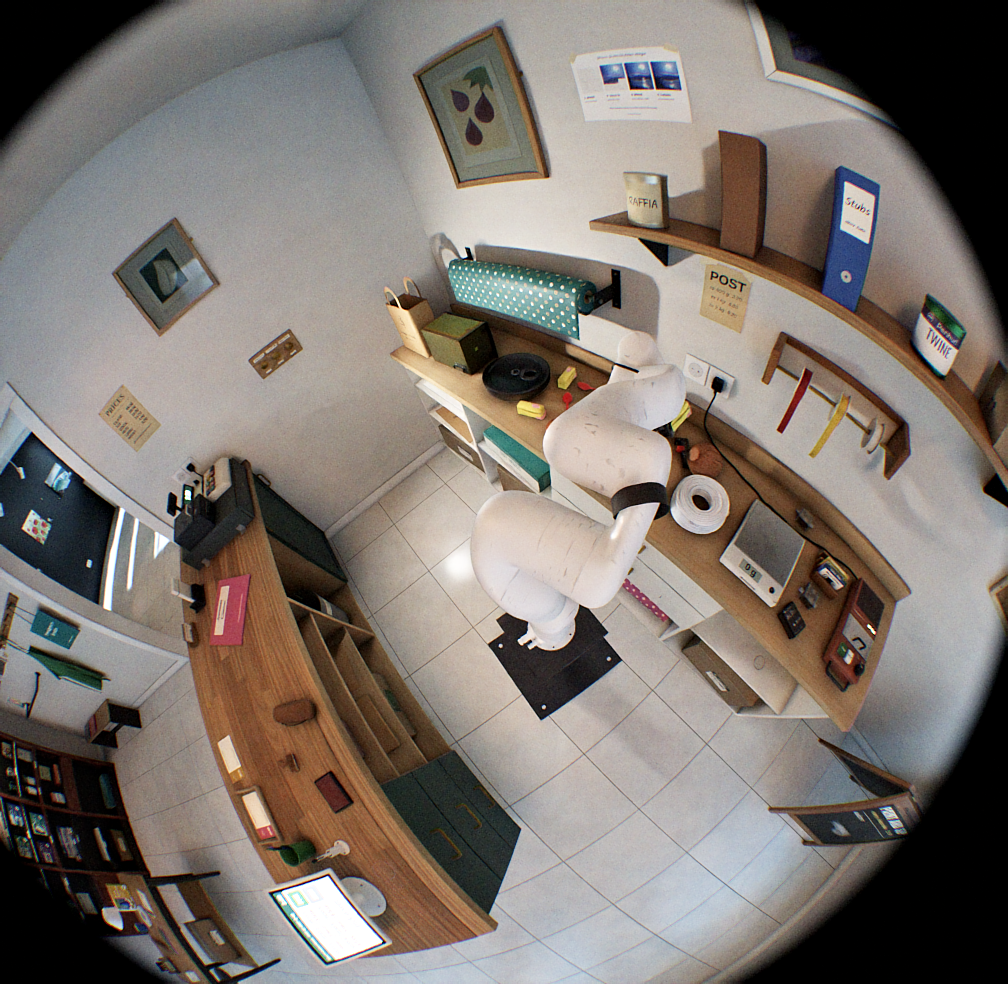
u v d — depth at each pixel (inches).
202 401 48.88
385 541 83.52
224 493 49.56
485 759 48.54
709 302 23.69
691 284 24.13
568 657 29.03
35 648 32.60
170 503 46.82
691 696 43.04
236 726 29.23
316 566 65.62
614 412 13.30
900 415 9.11
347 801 21.86
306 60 16.74
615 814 34.67
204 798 48.52
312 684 30.92
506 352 55.02
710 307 23.99
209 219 30.73
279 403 59.56
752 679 28.30
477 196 37.20
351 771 24.27
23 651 27.85
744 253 13.18
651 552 33.90
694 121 9.73
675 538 29.45
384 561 80.23
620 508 11.37
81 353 27.42
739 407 28.45
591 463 12.22
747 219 10.97
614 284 32.16
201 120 16.77
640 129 14.14
